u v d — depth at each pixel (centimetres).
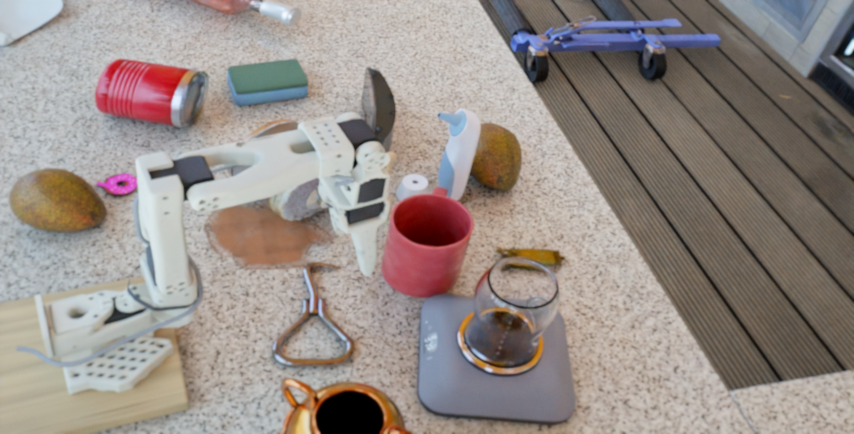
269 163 67.1
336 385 65.2
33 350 71.0
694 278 202.3
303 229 92.3
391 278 85.8
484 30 133.8
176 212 64.3
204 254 87.8
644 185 230.6
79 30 121.9
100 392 71.4
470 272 89.4
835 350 187.8
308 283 84.9
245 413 72.8
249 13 130.9
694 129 255.7
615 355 82.1
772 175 240.1
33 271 83.7
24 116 104.0
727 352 184.2
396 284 85.6
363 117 110.9
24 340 75.0
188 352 77.5
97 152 99.7
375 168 69.9
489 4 311.1
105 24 124.0
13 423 68.3
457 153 92.7
